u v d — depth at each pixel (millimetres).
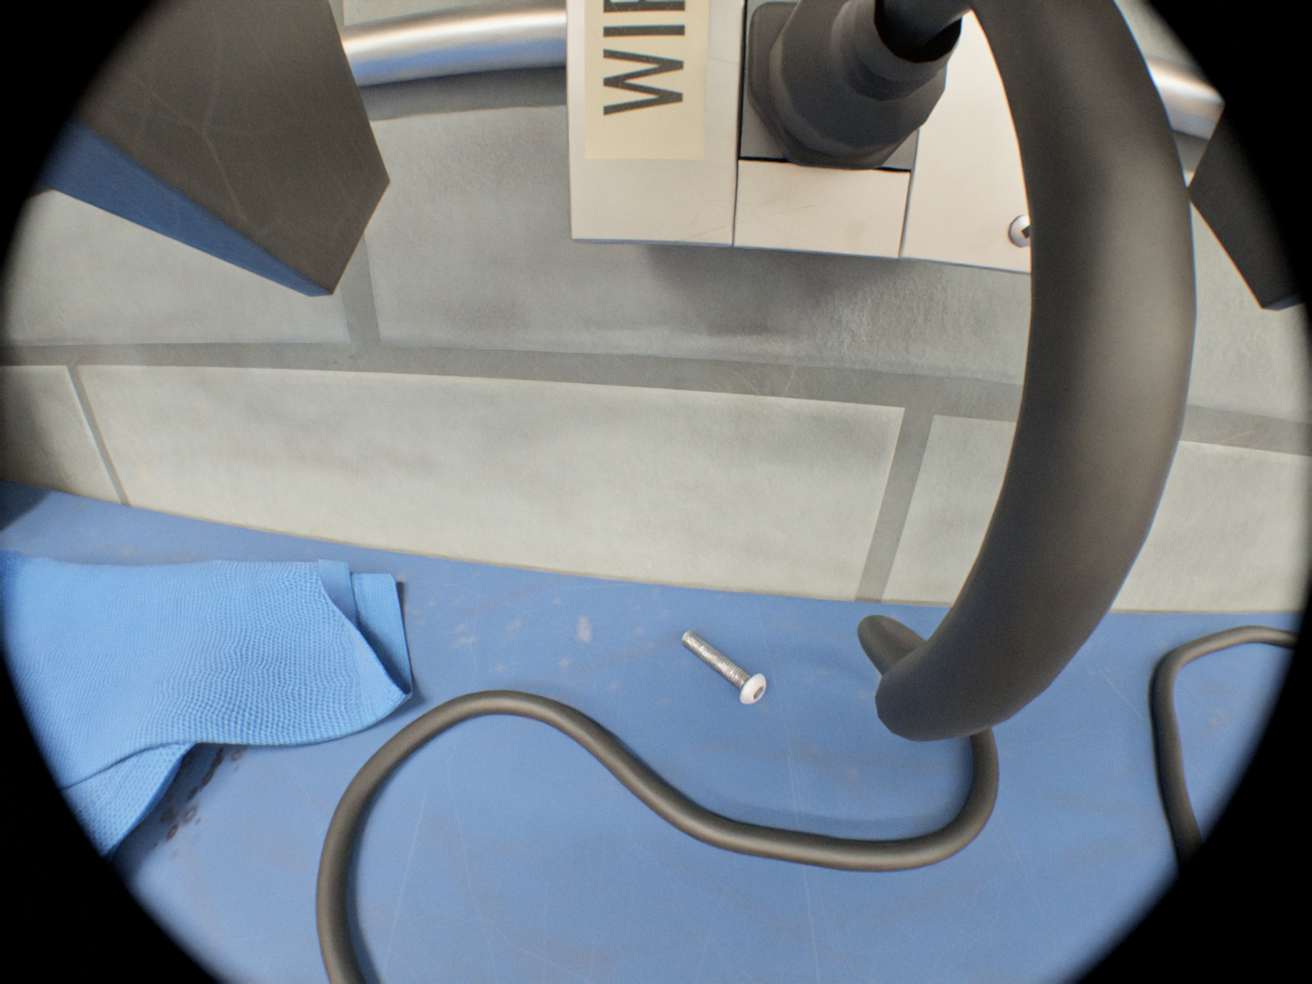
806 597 218
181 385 215
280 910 100
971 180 96
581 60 97
